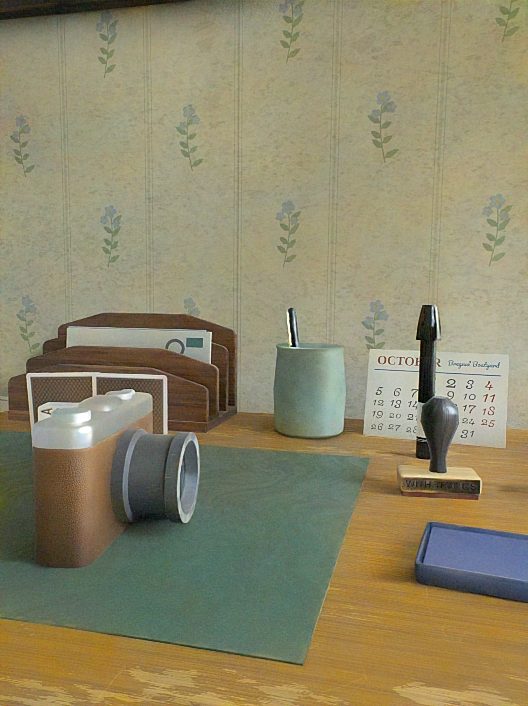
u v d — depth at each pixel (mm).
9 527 415
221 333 803
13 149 933
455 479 514
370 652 276
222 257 866
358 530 418
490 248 778
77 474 347
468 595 330
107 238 908
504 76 757
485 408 665
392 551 384
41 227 933
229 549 381
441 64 773
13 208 942
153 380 519
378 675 260
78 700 243
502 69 757
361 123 803
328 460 590
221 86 845
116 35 876
